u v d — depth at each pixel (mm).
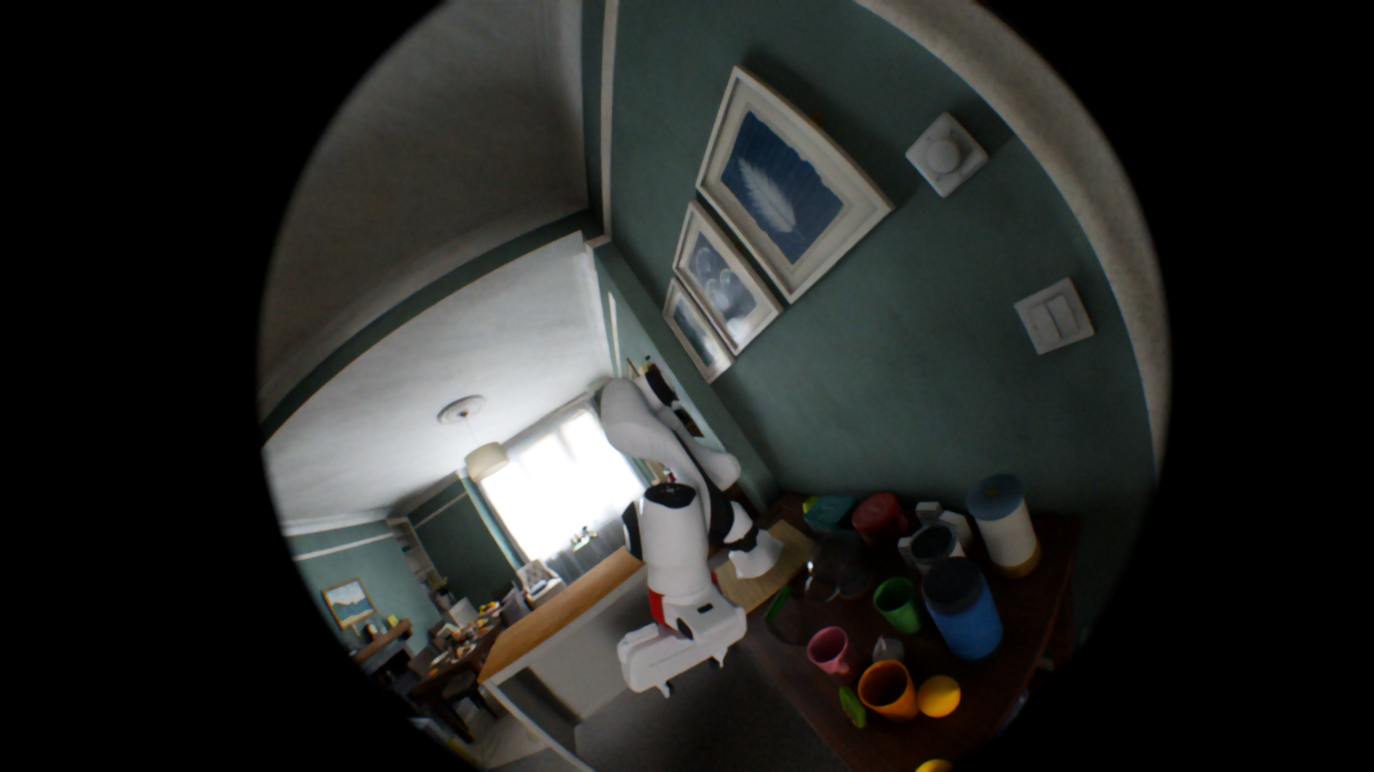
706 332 1124
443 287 1164
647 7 420
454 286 1184
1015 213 237
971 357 385
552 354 3126
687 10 373
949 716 179
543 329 2570
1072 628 250
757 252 655
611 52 599
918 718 205
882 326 511
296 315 641
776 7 278
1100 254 160
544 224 1406
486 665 916
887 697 261
